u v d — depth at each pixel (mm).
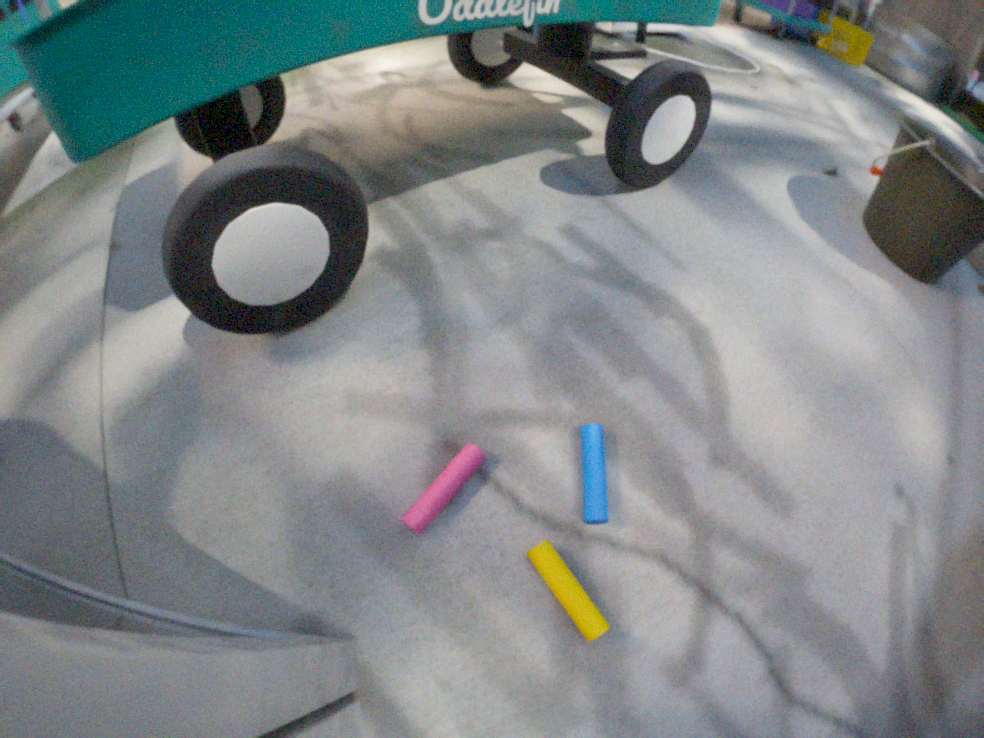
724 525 356
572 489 375
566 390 431
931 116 1697
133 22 178
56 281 500
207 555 314
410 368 438
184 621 235
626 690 277
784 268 563
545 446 397
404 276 509
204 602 290
